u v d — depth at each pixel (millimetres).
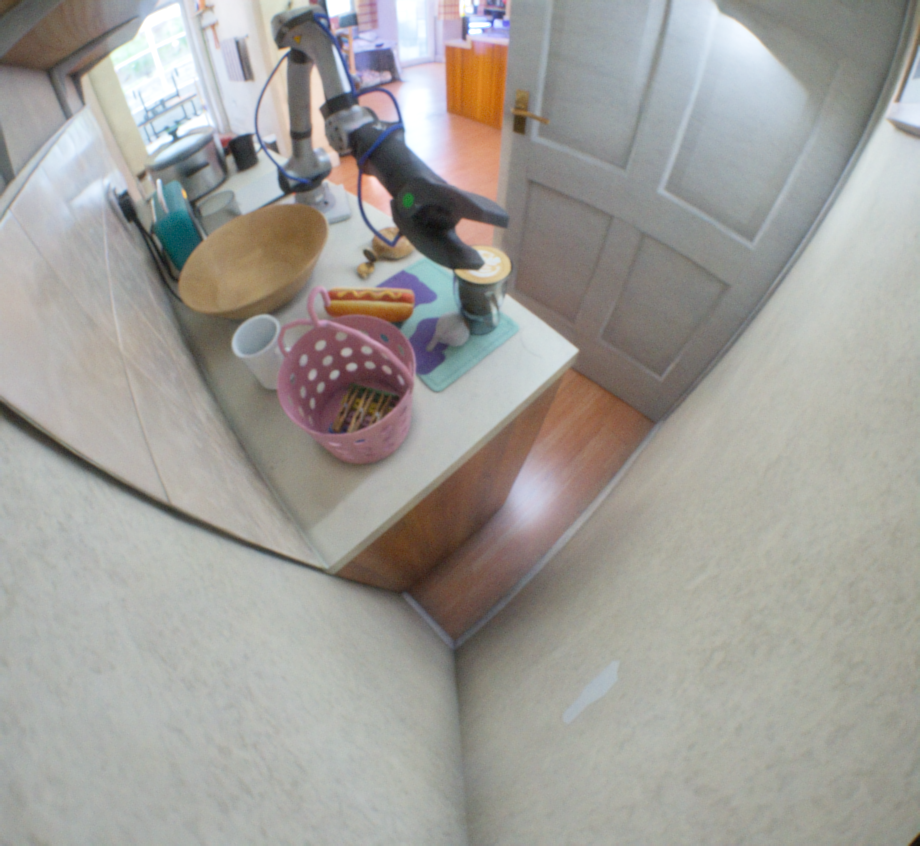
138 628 90
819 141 415
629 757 117
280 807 73
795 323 396
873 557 75
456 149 2686
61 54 154
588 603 415
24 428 83
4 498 58
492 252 529
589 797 108
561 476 1448
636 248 1033
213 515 225
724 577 187
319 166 680
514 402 554
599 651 265
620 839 70
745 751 67
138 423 192
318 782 101
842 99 291
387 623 551
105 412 152
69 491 97
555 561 1032
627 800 90
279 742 108
